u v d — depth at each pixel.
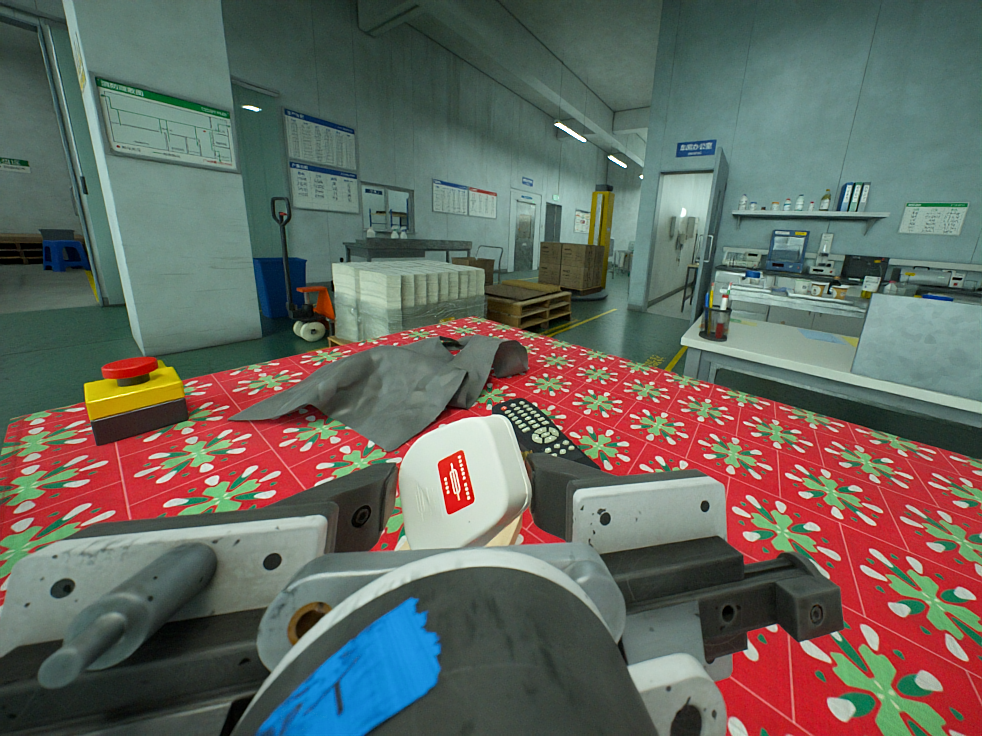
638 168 12.289
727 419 0.498
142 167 2.144
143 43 2.069
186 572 0.052
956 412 0.700
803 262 3.792
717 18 3.938
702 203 8.216
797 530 0.307
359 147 5.176
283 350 2.598
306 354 0.624
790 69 3.626
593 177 12.074
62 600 0.051
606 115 8.303
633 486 0.082
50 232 5.037
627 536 0.077
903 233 3.305
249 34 3.937
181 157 2.272
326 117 4.737
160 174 2.212
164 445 0.358
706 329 0.994
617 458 0.391
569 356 0.713
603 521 0.076
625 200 12.735
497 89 7.412
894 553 0.291
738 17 3.823
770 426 0.487
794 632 0.070
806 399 2.400
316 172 4.738
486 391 0.531
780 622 0.073
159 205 2.230
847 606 0.244
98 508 0.279
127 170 2.097
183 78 2.228
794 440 0.455
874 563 0.280
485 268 4.595
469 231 7.405
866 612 0.241
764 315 3.597
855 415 2.211
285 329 3.085
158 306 2.301
